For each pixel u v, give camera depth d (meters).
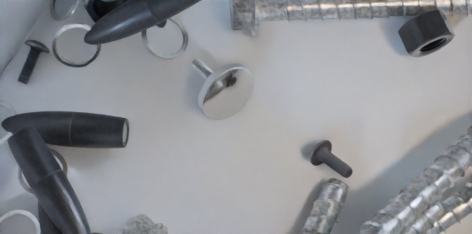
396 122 0.459
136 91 0.461
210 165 0.451
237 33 0.471
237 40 0.470
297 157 0.453
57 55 0.458
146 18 0.445
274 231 0.442
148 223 0.425
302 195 0.447
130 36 0.470
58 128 0.438
